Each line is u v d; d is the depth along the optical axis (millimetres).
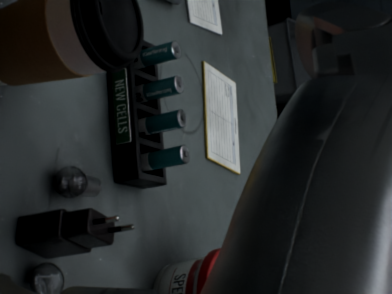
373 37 221
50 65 554
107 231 589
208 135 868
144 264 730
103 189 697
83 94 696
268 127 1013
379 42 216
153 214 756
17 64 564
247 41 1004
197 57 885
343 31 234
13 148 609
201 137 861
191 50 876
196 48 886
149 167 717
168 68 827
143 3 807
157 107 747
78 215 578
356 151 160
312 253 147
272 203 158
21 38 553
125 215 718
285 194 158
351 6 255
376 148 159
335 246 146
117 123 716
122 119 714
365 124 167
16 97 622
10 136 609
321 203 153
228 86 930
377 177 153
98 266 672
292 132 172
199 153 851
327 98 180
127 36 560
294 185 158
